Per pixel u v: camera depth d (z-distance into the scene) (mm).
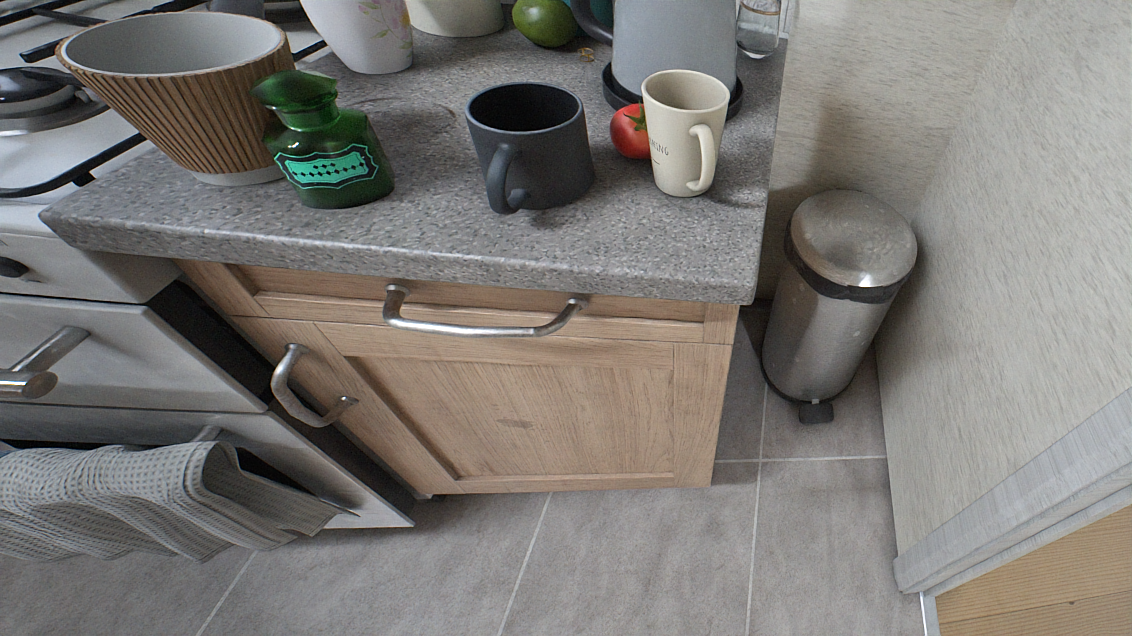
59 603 612
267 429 493
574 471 783
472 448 677
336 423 582
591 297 479
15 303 327
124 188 309
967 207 975
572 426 669
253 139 325
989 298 832
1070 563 1129
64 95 364
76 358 377
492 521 859
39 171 325
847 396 1287
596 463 771
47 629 591
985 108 966
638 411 663
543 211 412
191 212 313
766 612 887
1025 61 840
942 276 1041
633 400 639
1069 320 623
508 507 883
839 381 1191
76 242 295
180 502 441
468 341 489
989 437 761
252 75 306
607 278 393
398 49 473
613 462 777
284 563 728
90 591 631
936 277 1072
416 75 492
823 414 1185
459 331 409
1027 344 703
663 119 407
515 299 465
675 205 469
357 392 527
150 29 305
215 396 440
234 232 313
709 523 969
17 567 619
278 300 411
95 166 333
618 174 476
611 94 542
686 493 997
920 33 928
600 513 923
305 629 684
